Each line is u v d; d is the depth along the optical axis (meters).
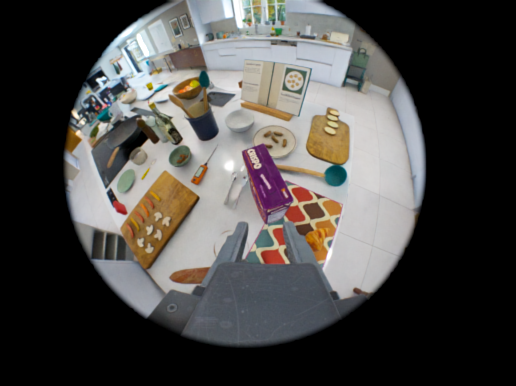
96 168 0.740
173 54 3.940
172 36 3.684
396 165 1.308
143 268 0.378
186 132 0.741
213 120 0.614
